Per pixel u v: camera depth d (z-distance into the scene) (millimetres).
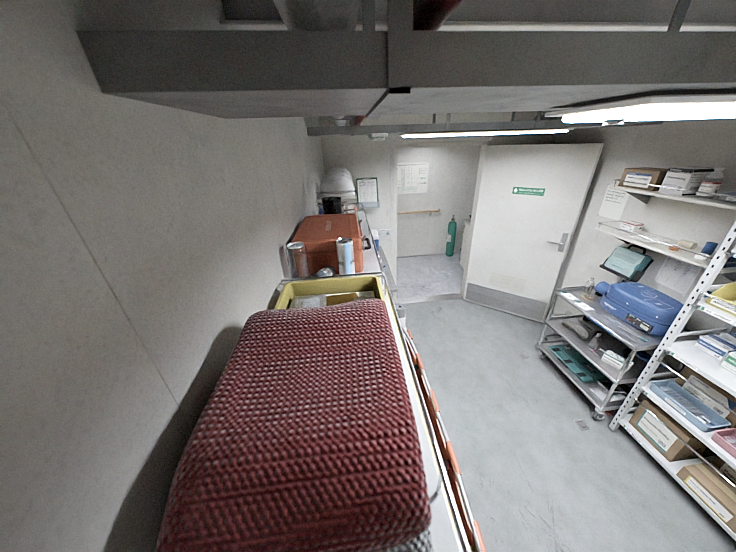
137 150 291
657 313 1727
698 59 297
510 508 1586
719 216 1632
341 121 1309
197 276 385
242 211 565
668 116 428
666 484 1670
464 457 1848
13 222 179
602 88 322
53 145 208
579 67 288
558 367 2540
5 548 164
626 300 1885
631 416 1937
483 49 271
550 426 2026
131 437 257
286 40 251
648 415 1761
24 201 186
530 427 2024
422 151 4260
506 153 2682
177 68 251
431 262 4807
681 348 1584
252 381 338
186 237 366
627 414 1952
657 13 631
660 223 1945
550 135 2841
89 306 226
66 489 199
